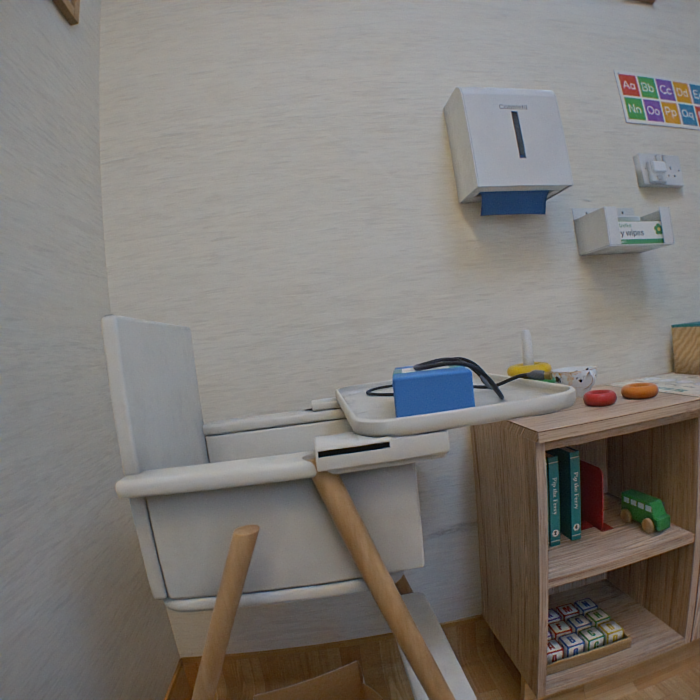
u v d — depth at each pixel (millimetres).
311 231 974
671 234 922
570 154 1021
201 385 970
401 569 514
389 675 1025
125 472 478
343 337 993
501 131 875
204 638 1001
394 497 508
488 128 872
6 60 540
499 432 860
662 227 919
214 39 925
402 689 969
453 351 1018
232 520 492
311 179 967
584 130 1021
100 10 887
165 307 953
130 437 477
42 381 642
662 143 1045
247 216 959
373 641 1035
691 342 980
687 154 1055
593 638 806
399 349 1006
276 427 816
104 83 906
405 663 666
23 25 575
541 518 722
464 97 864
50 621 543
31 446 589
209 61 927
